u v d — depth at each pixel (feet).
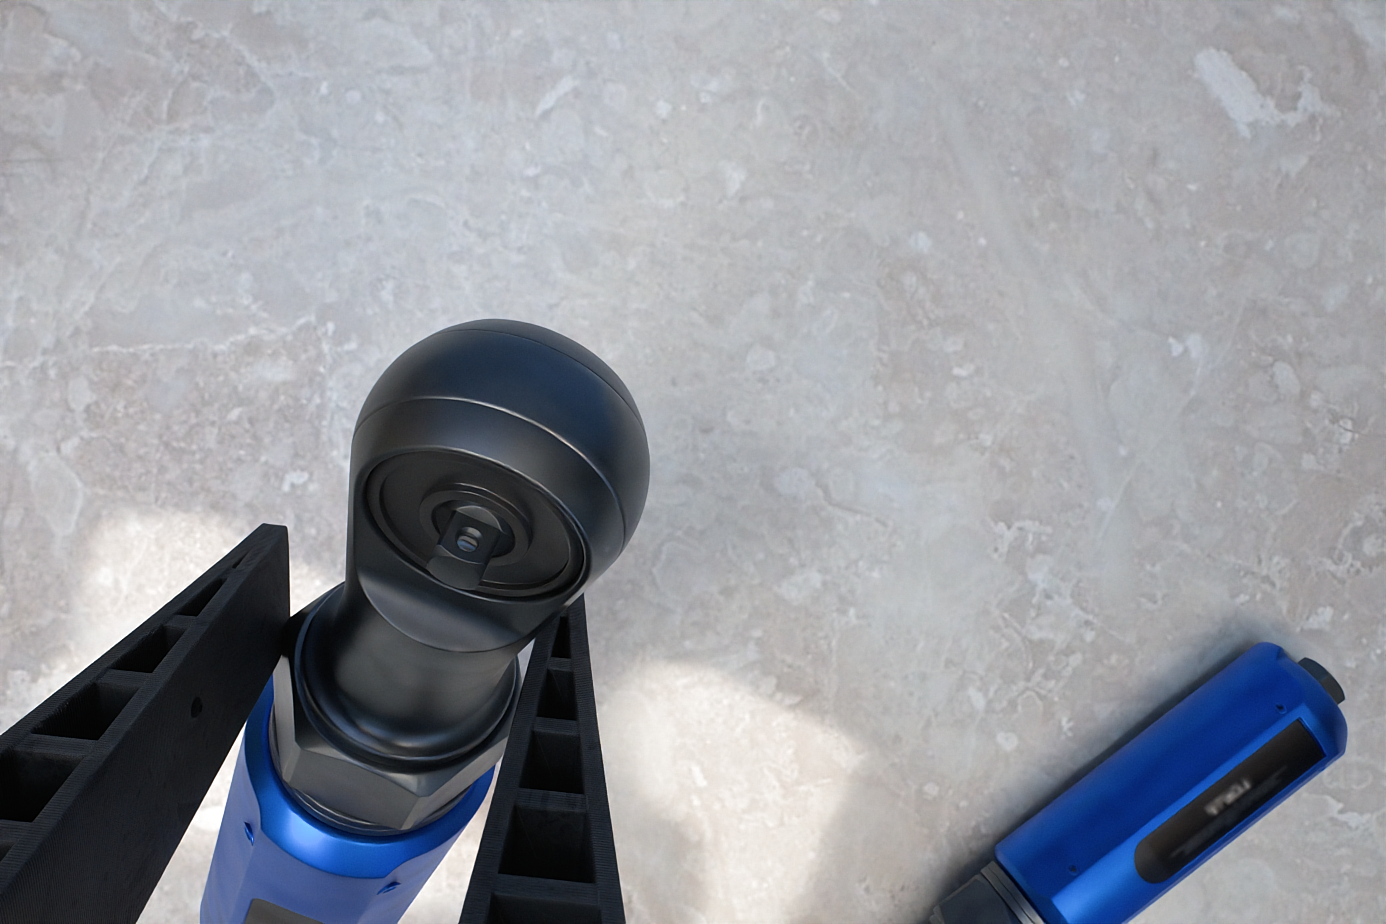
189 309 1.299
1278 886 1.426
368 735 0.582
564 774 0.483
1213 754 1.275
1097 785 1.312
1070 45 1.372
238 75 1.296
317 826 0.649
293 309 1.309
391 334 1.318
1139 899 1.263
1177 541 1.402
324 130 1.305
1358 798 1.431
